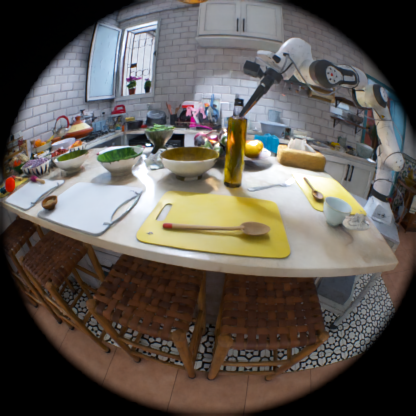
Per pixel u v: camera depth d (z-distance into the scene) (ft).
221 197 1.883
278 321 1.628
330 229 1.488
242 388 2.207
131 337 3.067
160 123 6.355
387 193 2.223
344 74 1.343
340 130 6.288
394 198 6.758
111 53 5.609
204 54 5.773
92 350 2.475
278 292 1.968
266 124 5.479
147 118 6.208
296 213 1.710
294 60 1.432
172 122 6.708
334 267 1.093
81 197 1.728
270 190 2.123
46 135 4.131
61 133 4.216
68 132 3.999
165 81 6.724
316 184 2.362
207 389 2.201
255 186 2.194
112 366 2.296
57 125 4.529
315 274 1.128
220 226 1.399
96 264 2.593
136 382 2.114
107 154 2.423
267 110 6.529
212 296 3.064
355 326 3.006
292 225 1.538
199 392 2.127
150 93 6.963
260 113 6.639
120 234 1.326
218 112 6.465
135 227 1.418
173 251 1.226
